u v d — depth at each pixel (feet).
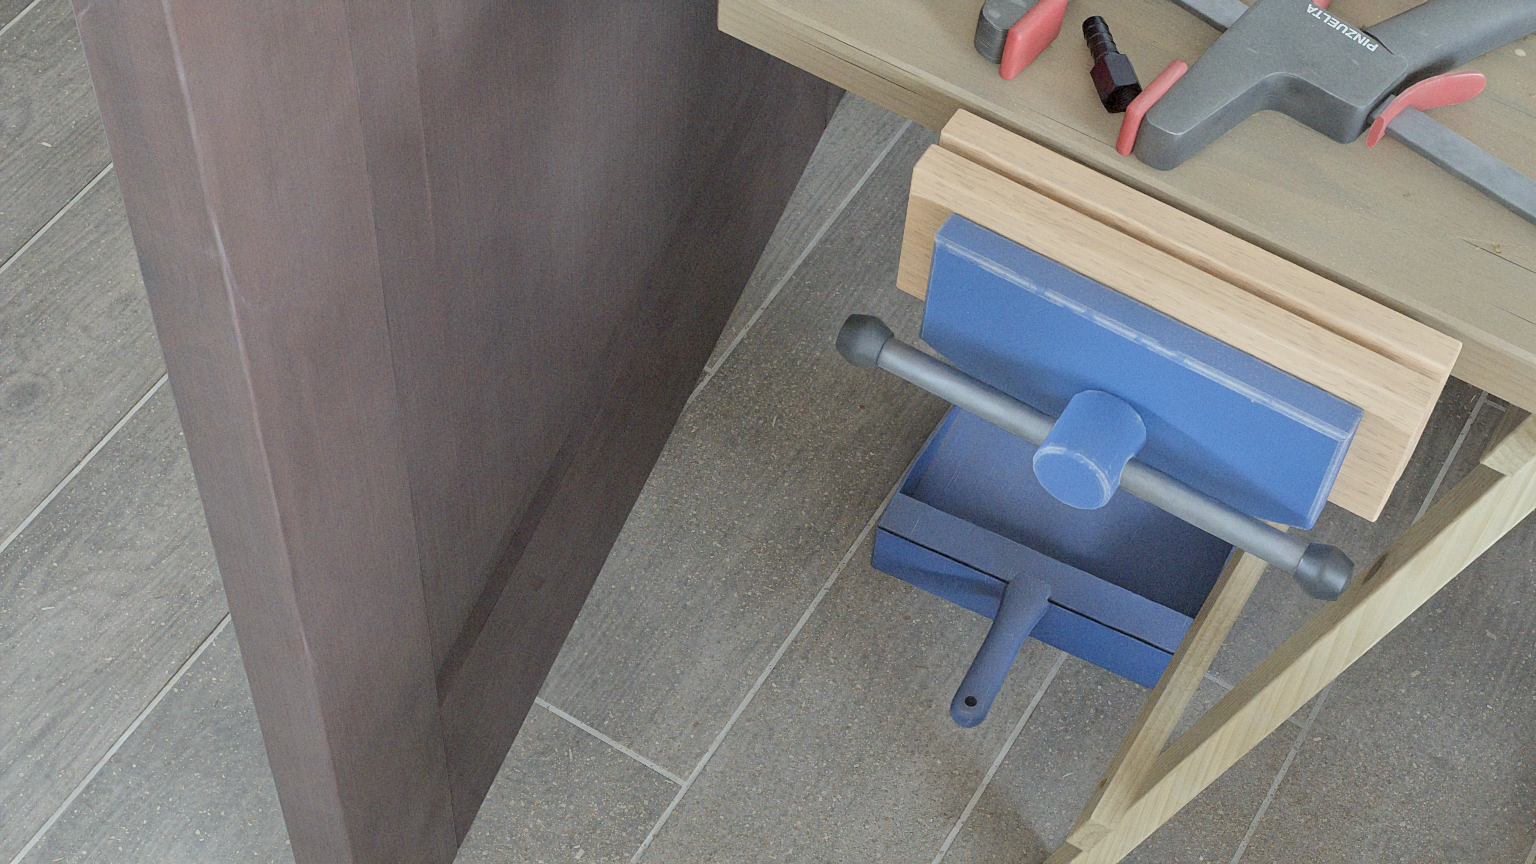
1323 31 3.114
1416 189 3.076
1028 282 3.008
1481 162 3.052
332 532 3.813
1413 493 6.018
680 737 5.516
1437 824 5.485
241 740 5.455
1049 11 3.095
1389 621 3.859
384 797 4.588
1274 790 5.518
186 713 5.488
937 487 5.942
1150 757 4.813
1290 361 2.934
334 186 3.352
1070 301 2.993
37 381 6.006
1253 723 4.277
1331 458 2.928
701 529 5.850
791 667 5.638
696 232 5.526
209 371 3.302
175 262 3.118
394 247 3.724
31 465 5.860
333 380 3.596
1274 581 5.845
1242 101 3.060
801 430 6.037
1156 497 3.016
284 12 3.009
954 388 3.090
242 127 3.002
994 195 3.034
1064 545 5.862
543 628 5.365
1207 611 5.061
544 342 4.641
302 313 3.392
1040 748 5.547
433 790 4.914
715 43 5.147
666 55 4.804
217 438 3.441
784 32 3.237
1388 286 2.980
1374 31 3.123
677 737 5.516
